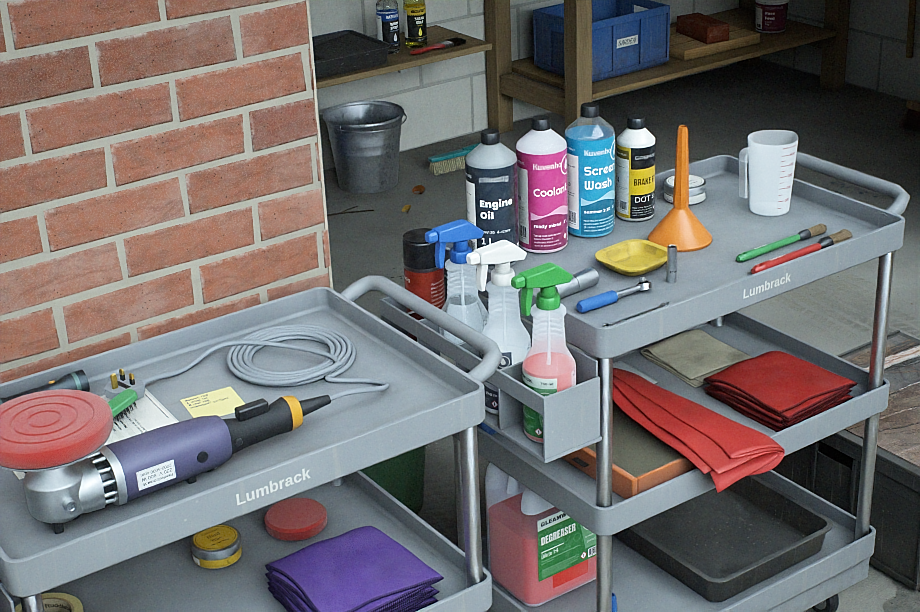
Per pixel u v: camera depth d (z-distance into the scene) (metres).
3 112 2.049
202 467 1.890
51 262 2.162
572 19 5.062
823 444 3.363
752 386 2.656
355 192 5.107
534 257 2.522
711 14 6.133
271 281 2.393
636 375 2.676
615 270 2.444
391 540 2.249
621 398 2.562
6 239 2.111
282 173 2.338
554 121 5.737
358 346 2.242
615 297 2.334
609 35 5.293
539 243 2.523
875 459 2.723
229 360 2.187
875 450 2.710
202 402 2.100
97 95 2.119
